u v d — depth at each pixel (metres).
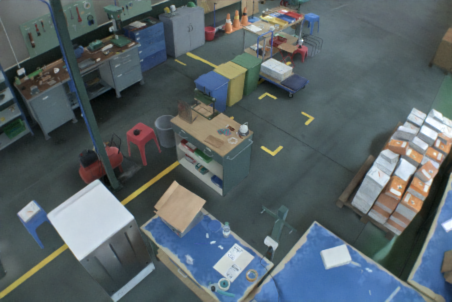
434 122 4.003
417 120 4.362
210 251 2.850
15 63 4.486
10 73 4.500
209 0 6.983
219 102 5.184
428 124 3.982
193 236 2.956
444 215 3.079
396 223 3.544
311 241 2.922
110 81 5.684
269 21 6.300
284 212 2.384
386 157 3.619
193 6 6.555
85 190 2.821
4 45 4.191
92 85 5.706
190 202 2.915
